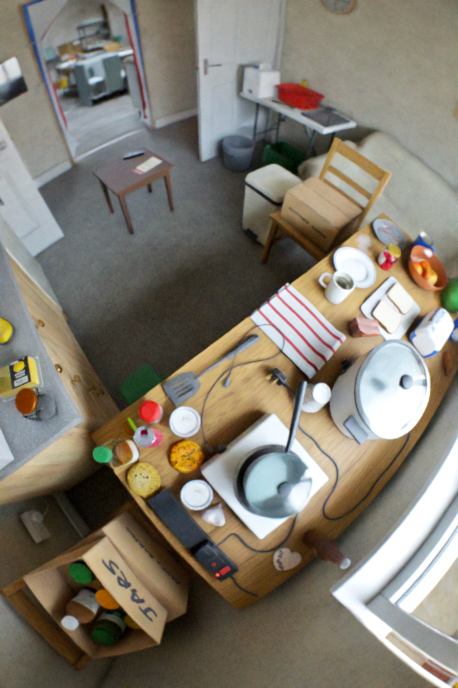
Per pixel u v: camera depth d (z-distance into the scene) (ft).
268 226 5.607
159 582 2.008
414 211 4.630
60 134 6.601
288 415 2.503
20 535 2.518
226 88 5.521
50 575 1.718
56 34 9.344
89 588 1.804
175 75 6.930
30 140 6.044
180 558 2.786
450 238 4.153
